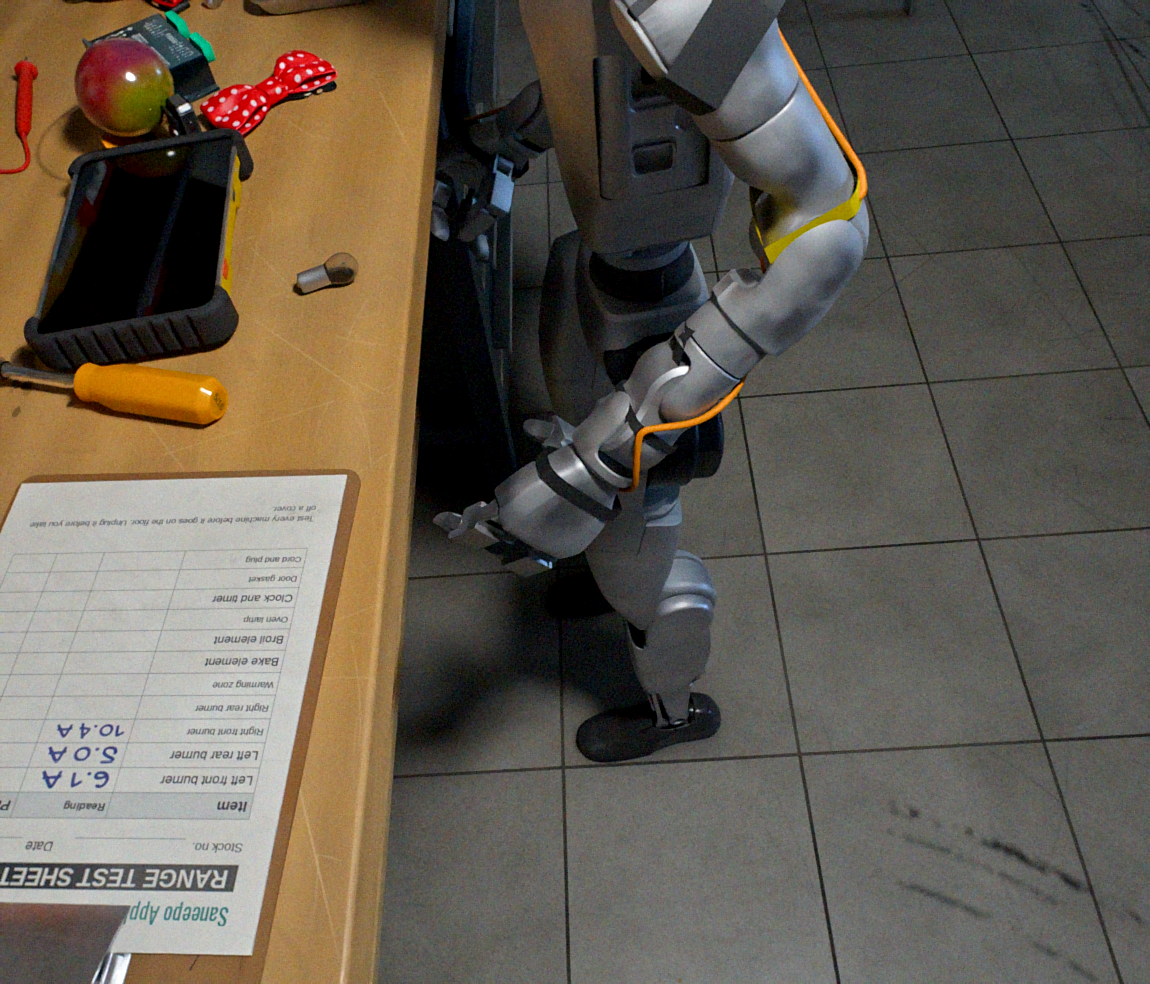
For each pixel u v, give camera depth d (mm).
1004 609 1535
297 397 697
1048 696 1448
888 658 1506
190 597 602
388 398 689
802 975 1266
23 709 568
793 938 1292
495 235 1453
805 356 1876
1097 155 2131
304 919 491
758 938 1296
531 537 806
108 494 656
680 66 587
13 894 507
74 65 991
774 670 1512
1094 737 1407
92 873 509
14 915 496
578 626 1587
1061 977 1237
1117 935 1259
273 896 495
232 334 741
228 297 715
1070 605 1528
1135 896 1283
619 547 1010
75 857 515
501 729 1498
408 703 1537
